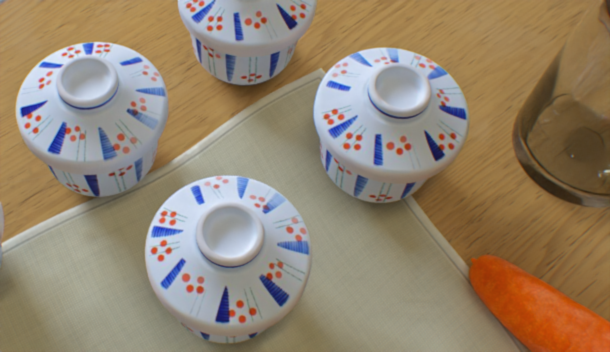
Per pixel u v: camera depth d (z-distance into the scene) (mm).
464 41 574
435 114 452
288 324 472
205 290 404
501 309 457
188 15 497
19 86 552
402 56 478
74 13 583
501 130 539
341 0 591
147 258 419
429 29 579
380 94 452
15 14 582
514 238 502
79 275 485
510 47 572
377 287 484
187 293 406
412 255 494
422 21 583
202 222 406
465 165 526
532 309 446
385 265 490
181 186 515
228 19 490
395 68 454
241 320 402
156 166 524
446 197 515
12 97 548
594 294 485
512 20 583
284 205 432
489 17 585
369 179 466
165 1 589
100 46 484
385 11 587
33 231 499
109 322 472
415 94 453
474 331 472
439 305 479
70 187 489
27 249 493
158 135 461
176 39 573
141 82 467
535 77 560
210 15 492
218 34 489
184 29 577
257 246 400
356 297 480
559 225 506
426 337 469
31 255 491
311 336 469
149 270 416
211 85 554
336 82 469
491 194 516
